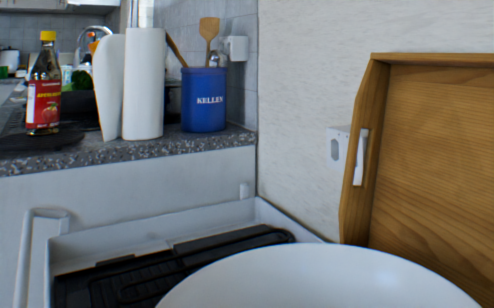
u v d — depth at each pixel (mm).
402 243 552
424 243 525
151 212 924
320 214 821
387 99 645
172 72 1787
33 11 3611
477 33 543
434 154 547
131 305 649
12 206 803
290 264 472
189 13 1618
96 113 1350
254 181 1049
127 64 1000
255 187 1071
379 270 453
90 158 875
